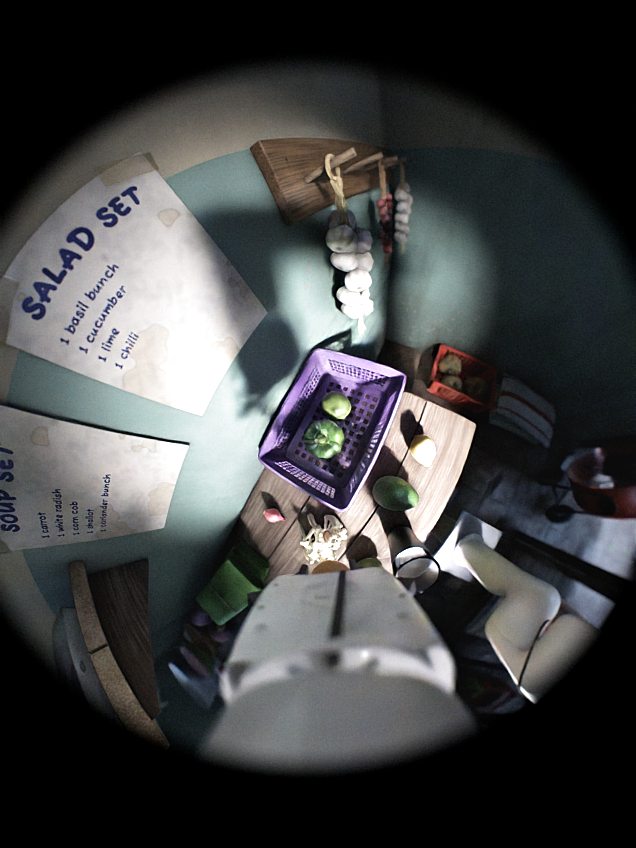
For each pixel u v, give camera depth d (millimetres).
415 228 340
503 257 204
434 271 483
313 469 363
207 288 125
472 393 781
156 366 121
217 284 131
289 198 98
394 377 294
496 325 472
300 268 214
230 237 107
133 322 82
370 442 323
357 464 334
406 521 264
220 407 226
